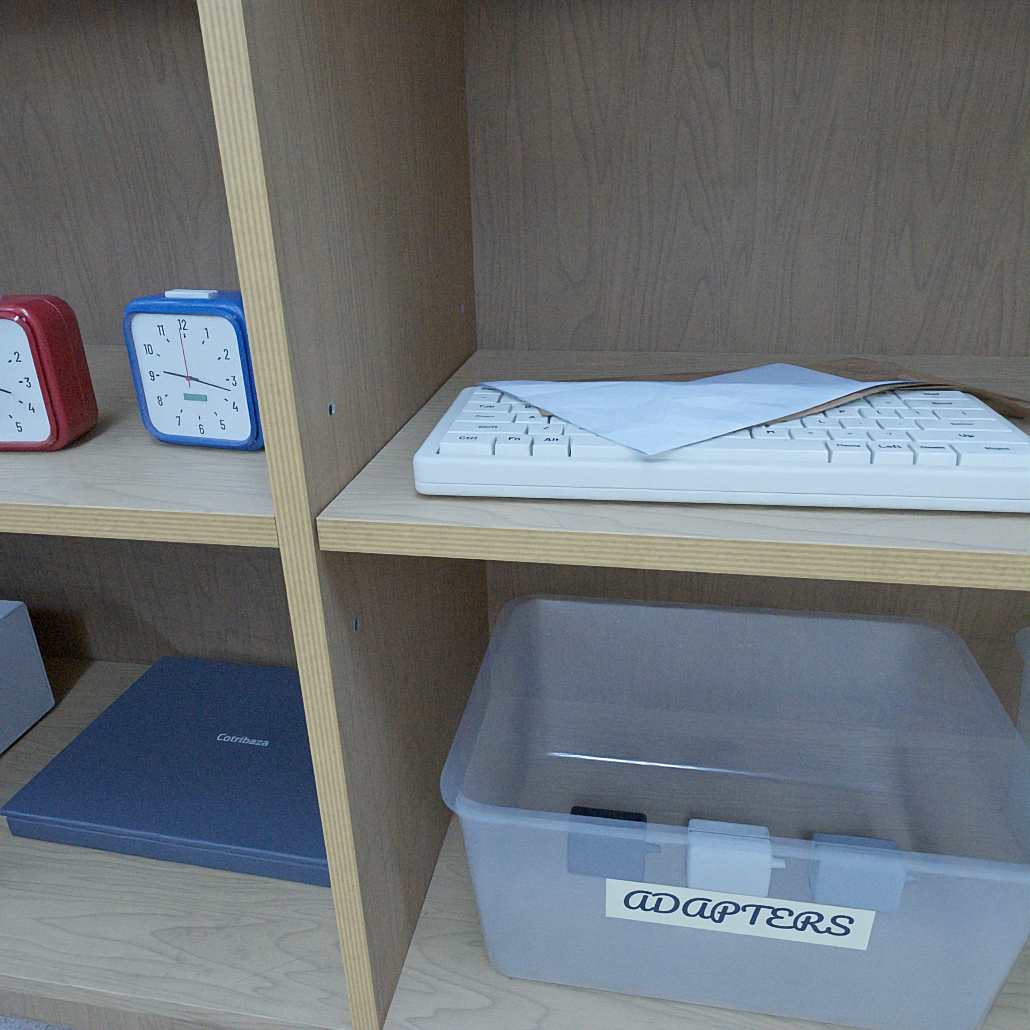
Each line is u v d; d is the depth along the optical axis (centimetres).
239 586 90.3
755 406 44.5
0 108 74.0
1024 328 66.4
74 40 70.6
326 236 40.6
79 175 75.2
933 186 63.6
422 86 55.0
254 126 33.3
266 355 37.2
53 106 73.1
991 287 65.6
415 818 61.7
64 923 64.2
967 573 35.7
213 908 65.1
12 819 71.5
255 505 42.0
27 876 68.6
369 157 45.9
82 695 91.8
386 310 49.9
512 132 67.3
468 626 76.9
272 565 88.4
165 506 42.2
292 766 74.8
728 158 65.3
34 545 93.1
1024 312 65.9
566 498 40.8
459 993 58.0
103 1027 66.0
